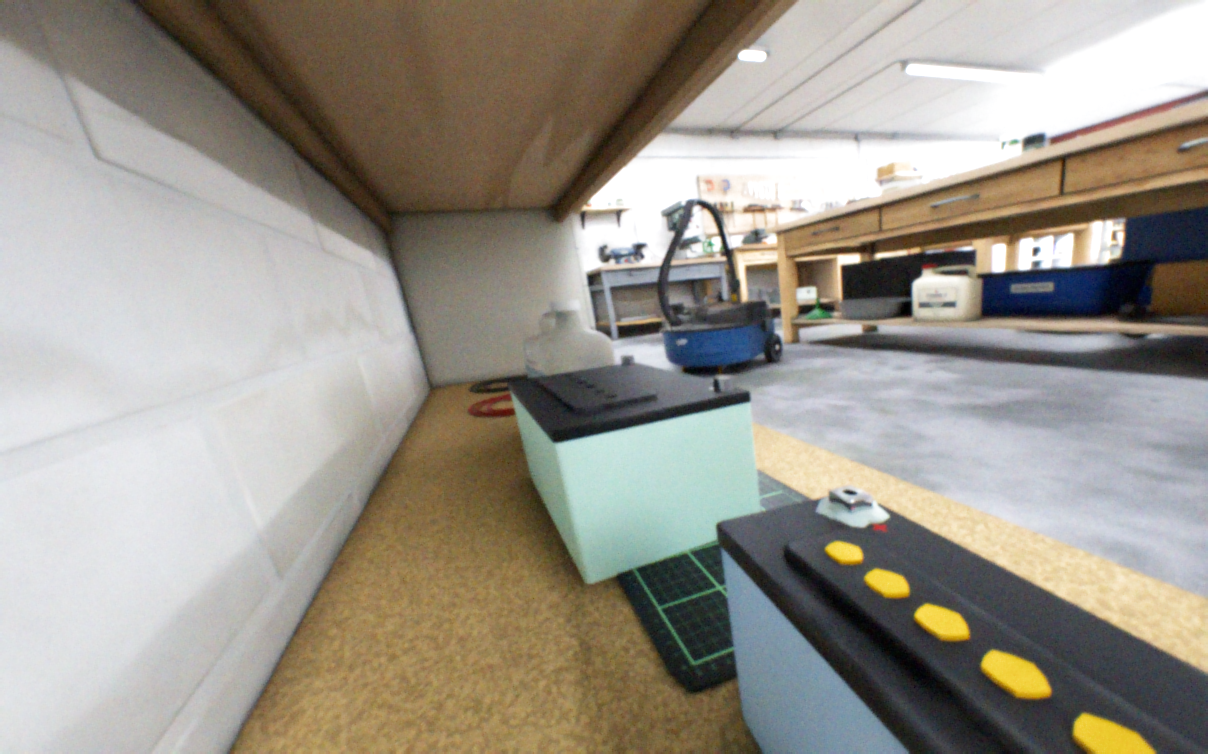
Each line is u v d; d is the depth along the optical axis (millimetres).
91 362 212
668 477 342
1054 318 1395
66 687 167
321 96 566
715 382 360
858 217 1753
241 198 412
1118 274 1341
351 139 707
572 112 688
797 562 157
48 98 226
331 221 703
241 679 256
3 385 171
